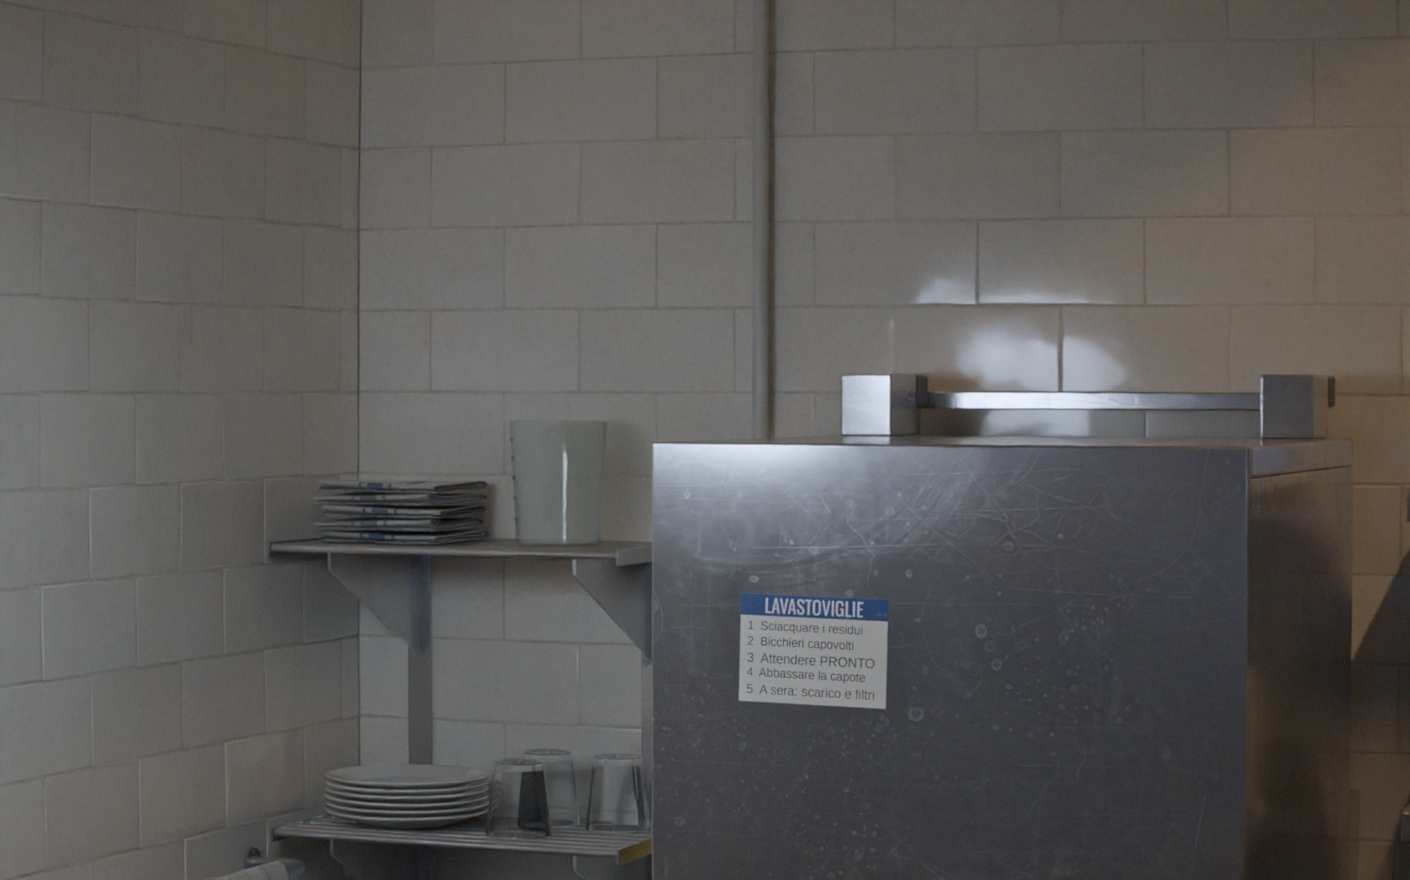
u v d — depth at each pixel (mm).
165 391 3707
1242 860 3065
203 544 3791
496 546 3865
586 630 4059
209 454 3804
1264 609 3137
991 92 3869
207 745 3801
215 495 3818
